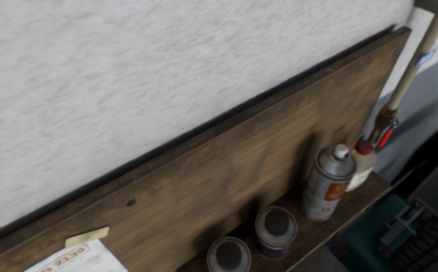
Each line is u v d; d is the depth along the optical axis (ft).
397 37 1.548
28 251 0.944
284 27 1.129
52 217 0.960
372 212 4.607
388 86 2.233
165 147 1.169
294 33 1.187
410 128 3.688
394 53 1.631
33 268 1.002
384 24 1.578
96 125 0.911
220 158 1.270
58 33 0.687
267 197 1.932
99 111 0.885
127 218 1.149
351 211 1.981
